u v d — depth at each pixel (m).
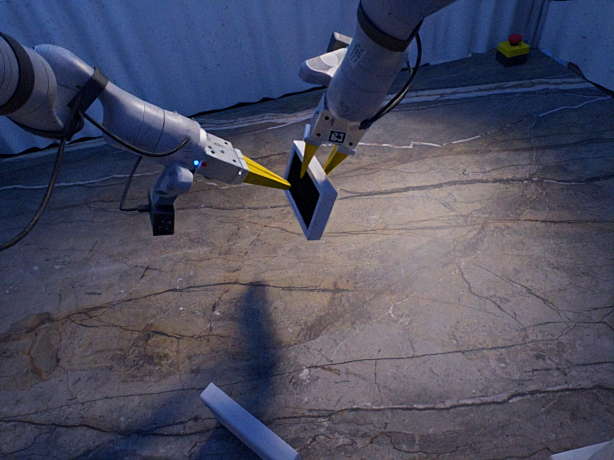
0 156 1.477
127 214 1.056
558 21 1.279
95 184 1.171
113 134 0.484
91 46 1.169
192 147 0.552
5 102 0.348
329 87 0.541
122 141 0.489
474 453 0.576
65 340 0.809
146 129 0.515
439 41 1.361
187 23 1.183
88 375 0.747
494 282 0.763
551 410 0.600
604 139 0.998
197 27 1.190
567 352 0.655
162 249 0.948
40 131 0.448
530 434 0.582
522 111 1.126
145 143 0.523
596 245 0.788
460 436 0.593
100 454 0.647
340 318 0.756
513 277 0.765
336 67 0.554
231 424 0.552
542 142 1.023
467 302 0.742
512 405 0.612
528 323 0.698
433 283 0.780
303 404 0.656
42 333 0.829
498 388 0.631
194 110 1.372
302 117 1.266
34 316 0.863
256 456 0.613
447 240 0.848
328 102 0.546
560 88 1.177
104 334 0.805
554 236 0.817
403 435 0.604
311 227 0.680
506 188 0.929
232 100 1.371
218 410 0.566
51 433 0.682
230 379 0.703
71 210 1.102
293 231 0.929
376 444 0.601
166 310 0.825
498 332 0.694
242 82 1.335
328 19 1.238
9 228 1.085
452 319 0.723
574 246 0.793
